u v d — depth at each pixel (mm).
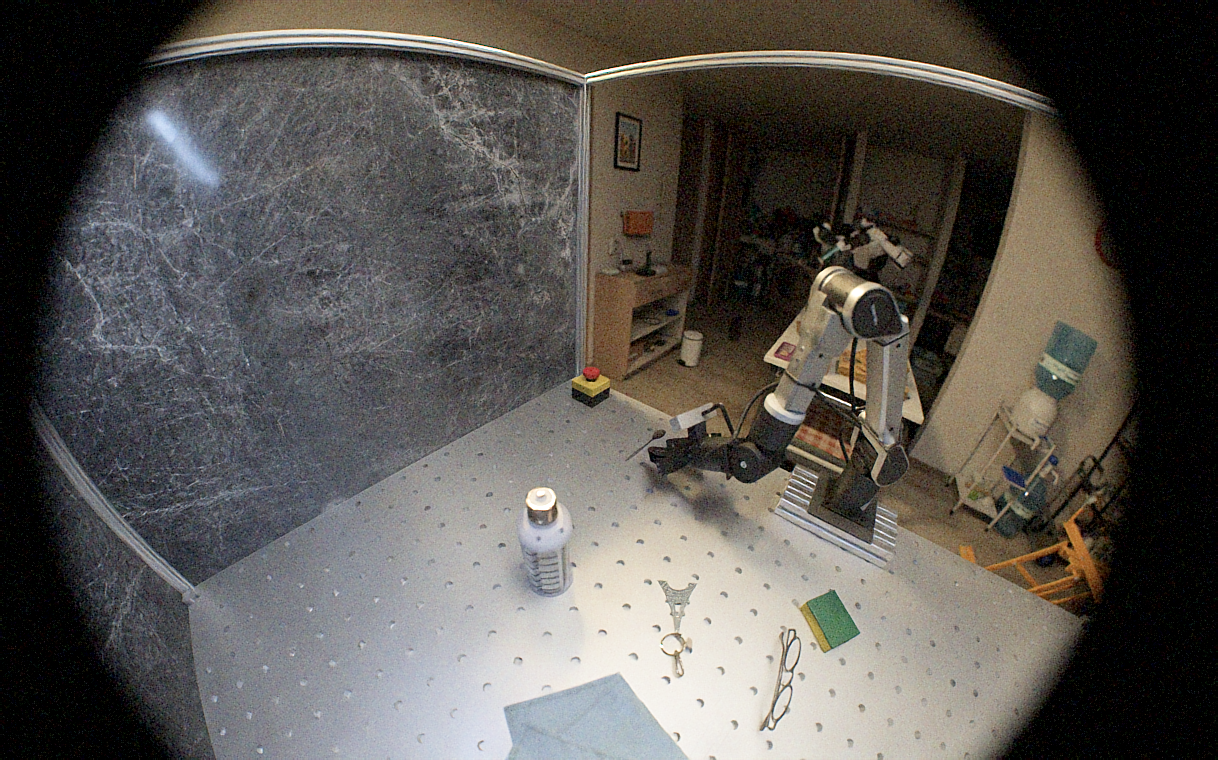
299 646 318
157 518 277
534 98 506
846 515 476
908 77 231
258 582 380
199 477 329
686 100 2546
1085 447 812
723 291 4748
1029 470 1139
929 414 1649
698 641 376
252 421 382
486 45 1089
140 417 243
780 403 401
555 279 753
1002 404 1194
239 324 329
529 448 702
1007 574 967
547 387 882
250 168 262
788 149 3676
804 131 2762
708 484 620
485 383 721
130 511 240
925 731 200
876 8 588
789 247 4037
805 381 364
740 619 397
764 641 365
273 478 430
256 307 341
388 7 726
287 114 262
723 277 4523
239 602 342
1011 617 274
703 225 3784
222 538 372
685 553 496
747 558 481
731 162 3410
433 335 583
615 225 2307
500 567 472
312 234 363
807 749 234
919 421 996
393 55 311
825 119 2186
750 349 3259
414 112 382
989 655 243
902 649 307
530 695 320
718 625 393
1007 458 1250
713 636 380
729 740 263
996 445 1296
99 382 188
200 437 321
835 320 313
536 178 598
